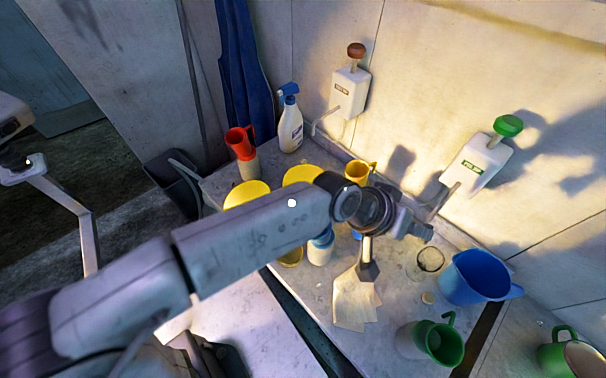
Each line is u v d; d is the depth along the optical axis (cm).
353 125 80.7
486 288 62.3
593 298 56.1
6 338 14.4
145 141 147.7
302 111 96.9
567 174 46.7
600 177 43.7
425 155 67.0
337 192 25.6
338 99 68.4
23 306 15.4
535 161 49.2
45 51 181.7
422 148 66.5
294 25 75.3
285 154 94.1
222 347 66.6
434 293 66.6
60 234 163.8
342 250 72.6
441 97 55.5
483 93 49.2
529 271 63.5
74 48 104.1
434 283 68.2
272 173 88.3
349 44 65.1
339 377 116.8
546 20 38.2
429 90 56.6
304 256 70.9
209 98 160.7
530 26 39.7
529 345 60.7
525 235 59.0
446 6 45.9
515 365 58.1
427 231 39.1
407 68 57.4
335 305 62.5
